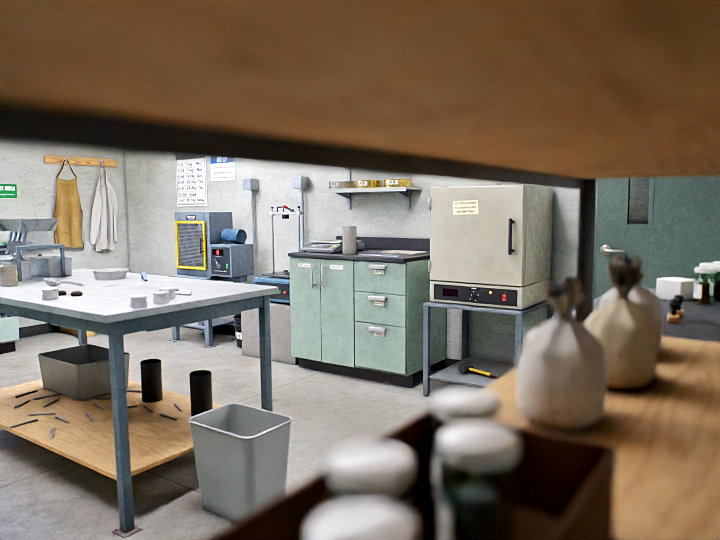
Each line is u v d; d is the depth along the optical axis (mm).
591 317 1036
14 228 3228
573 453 574
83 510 2423
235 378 4333
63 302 2401
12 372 4501
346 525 343
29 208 5738
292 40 243
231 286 2866
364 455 441
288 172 5207
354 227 4232
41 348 5287
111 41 240
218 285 2906
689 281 2084
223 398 3876
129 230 6620
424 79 320
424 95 366
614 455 542
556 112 433
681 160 889
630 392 999
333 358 4325
